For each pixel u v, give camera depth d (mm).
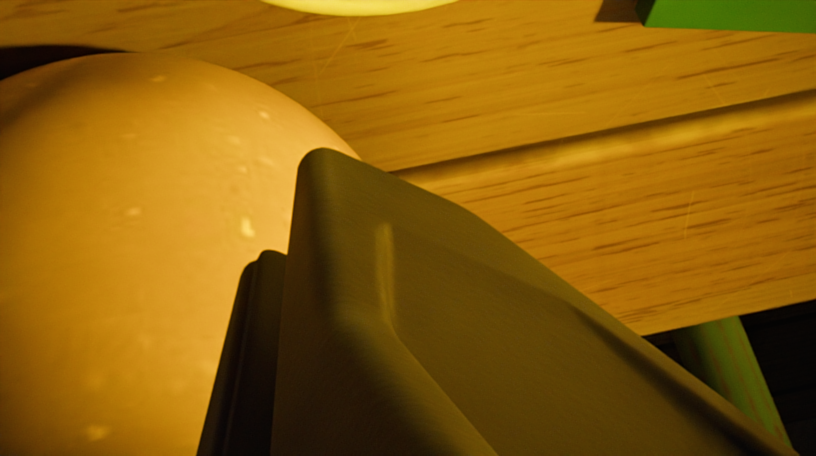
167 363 236
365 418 59
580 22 328
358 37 317
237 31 308
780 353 1896
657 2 317
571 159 359
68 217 247
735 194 381
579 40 332
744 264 404
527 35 327
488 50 328
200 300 242
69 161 254
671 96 351
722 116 364
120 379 233
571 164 359
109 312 239
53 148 256
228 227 251
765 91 358
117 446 227
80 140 257
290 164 267
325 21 311
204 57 311
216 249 248
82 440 228
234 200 255
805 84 359
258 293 99
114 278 242
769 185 382
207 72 282
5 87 277
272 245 253
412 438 53
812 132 371
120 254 244
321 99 327
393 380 60
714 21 325
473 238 97
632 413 85
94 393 232
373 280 80
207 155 259
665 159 365
